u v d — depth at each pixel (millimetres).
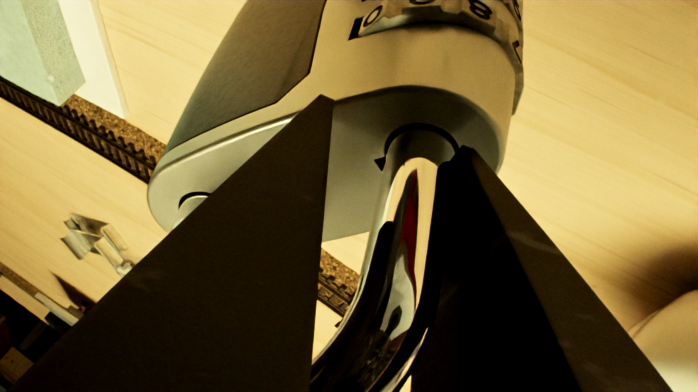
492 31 84
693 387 168
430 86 76
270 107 86
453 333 70
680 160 185
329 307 358
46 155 449
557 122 201
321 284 342
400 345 62
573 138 202
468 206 73
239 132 86
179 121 104
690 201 194
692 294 197
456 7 85
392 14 86
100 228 494
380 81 79
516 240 66
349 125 82
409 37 83
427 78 77
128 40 291
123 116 336
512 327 62
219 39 258
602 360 57
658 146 186
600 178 208
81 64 320
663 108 176
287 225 53
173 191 96
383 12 86
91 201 465
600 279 242
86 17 287
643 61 170
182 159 91
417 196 73
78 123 362
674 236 207
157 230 435
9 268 811
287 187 57
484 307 66
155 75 301
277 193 55
